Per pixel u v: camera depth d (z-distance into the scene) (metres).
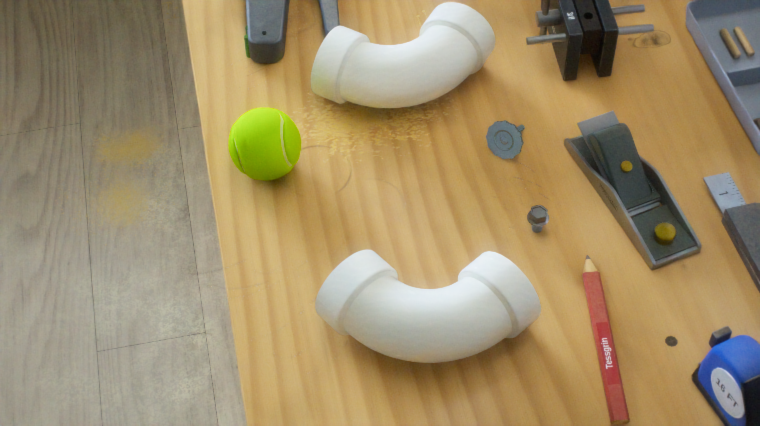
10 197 2.276
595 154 1.149
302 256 1.116
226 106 1.230
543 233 1.126
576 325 1.065
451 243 1.121
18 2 2.596
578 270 1.100
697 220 1.131
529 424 1.009
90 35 2.531
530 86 1.237
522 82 1.241
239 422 1.984
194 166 2.312
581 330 1.062
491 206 1.146
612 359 1.036
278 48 1.249
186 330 2.092
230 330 2.090
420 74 1.175
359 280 1.014
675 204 1.118
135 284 2.152
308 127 1.211
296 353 1.054
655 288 1.087
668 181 1.160
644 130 1.199
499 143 1.176
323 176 1.173
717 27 1.279
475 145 1.192
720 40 1.268
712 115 1.209
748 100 1.217
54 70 2.472
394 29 1.291
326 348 1.057
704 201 1.144
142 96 2.423
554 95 1.229
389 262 1.110
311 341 1.061
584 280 1.087
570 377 1.034
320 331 1.067
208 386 2.025
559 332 1.061
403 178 1.169
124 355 2.064
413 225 1.135
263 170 1.131
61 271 2.172
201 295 2.135
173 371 2.044
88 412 2.000
